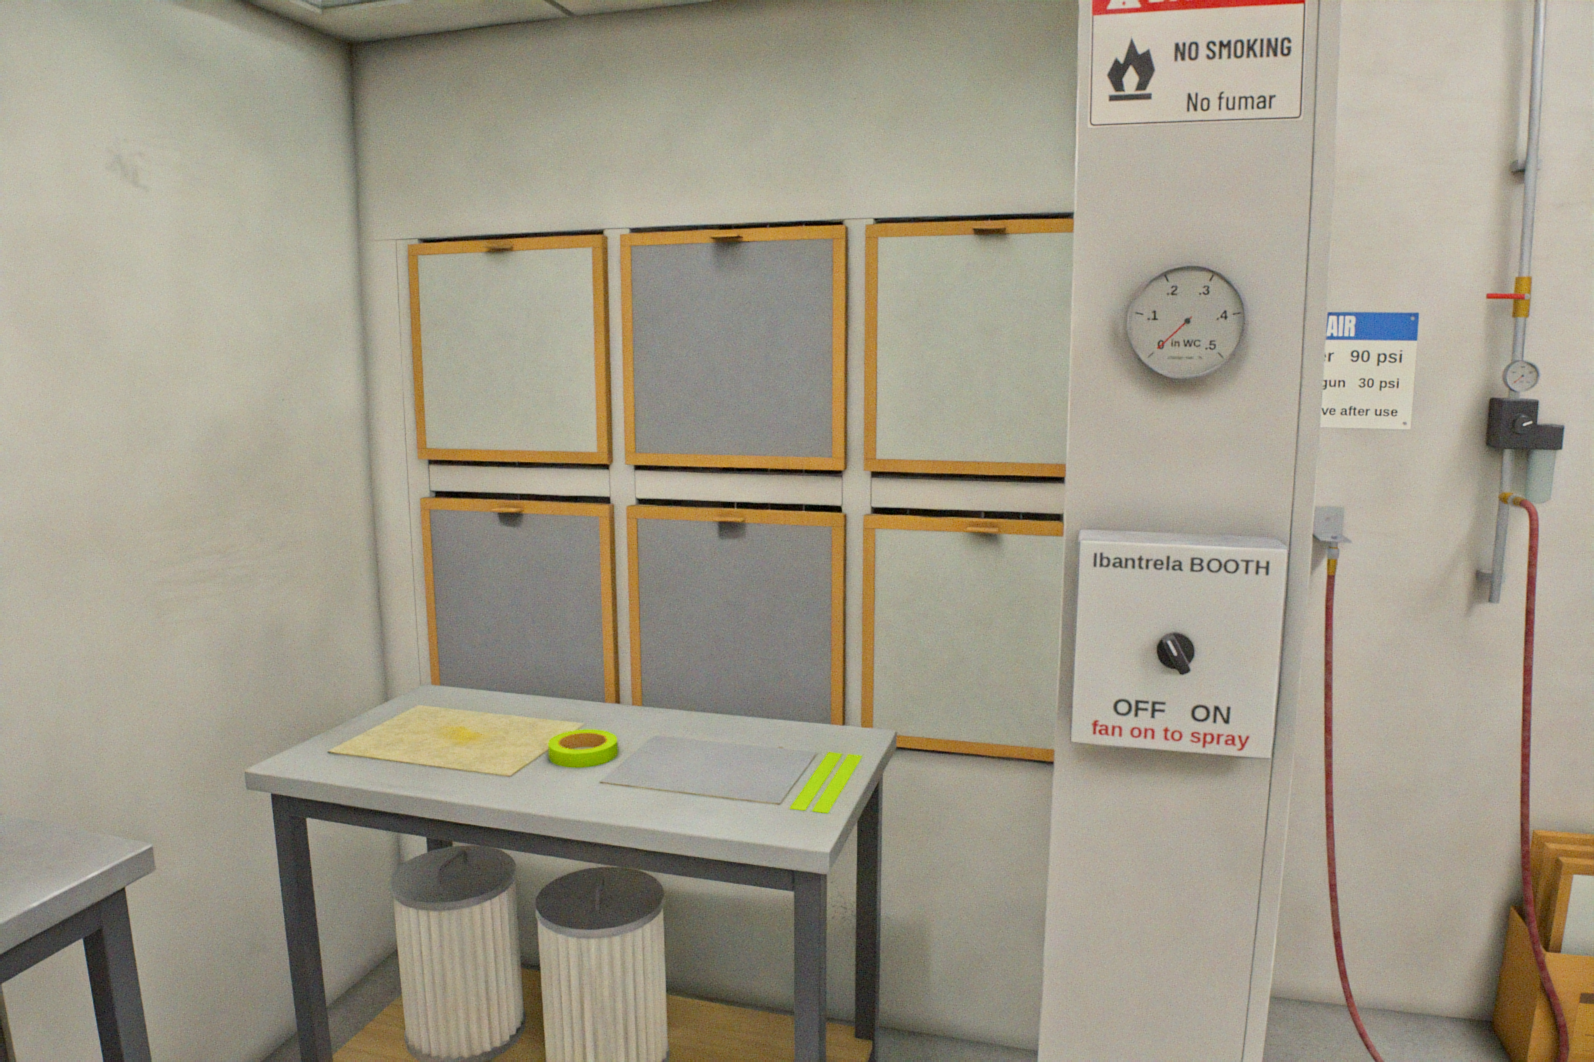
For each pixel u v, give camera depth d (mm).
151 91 1798
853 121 2021
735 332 2124
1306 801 2300
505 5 2066
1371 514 2176
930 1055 2199
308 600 2257
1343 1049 2183
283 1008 2210
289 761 1734
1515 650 2136
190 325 1917
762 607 2199
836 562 2138
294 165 2150
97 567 1749
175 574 1910
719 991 2402
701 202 2128
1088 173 973
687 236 2119
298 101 2149
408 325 2357
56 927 1114
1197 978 1060
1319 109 911
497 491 2359
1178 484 993
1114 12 944
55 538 1669
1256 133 928
